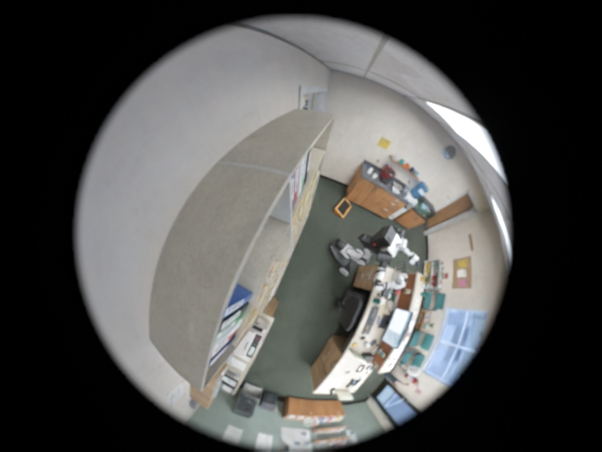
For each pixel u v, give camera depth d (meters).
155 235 0.191
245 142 0.367
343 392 0.545
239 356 0.860
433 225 1.870
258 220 0.250
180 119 0.109
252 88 0.209
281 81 0.269
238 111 0.257
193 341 0.145
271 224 0.634
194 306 0.181
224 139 0.299
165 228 0.226
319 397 0.882
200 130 0.191
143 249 0.151
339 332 1.611
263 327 0.904
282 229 0.625
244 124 0.331
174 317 0.160
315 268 2.026
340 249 1.856
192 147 0.205
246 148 0.349
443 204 1.103
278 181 0.286
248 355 0.678
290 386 1.098
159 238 0.209
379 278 0.820
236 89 0.168
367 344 0.880
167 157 0.146
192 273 0.207
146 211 0.144
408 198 1.527
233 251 0.227
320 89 0.616
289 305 1.815
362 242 1.239
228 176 0.299
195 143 0.205
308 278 1.971
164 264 0.208
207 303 0.188
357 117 1.020
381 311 1.091
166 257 0.215
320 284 1.934
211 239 0.235
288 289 1.909
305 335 1.617
